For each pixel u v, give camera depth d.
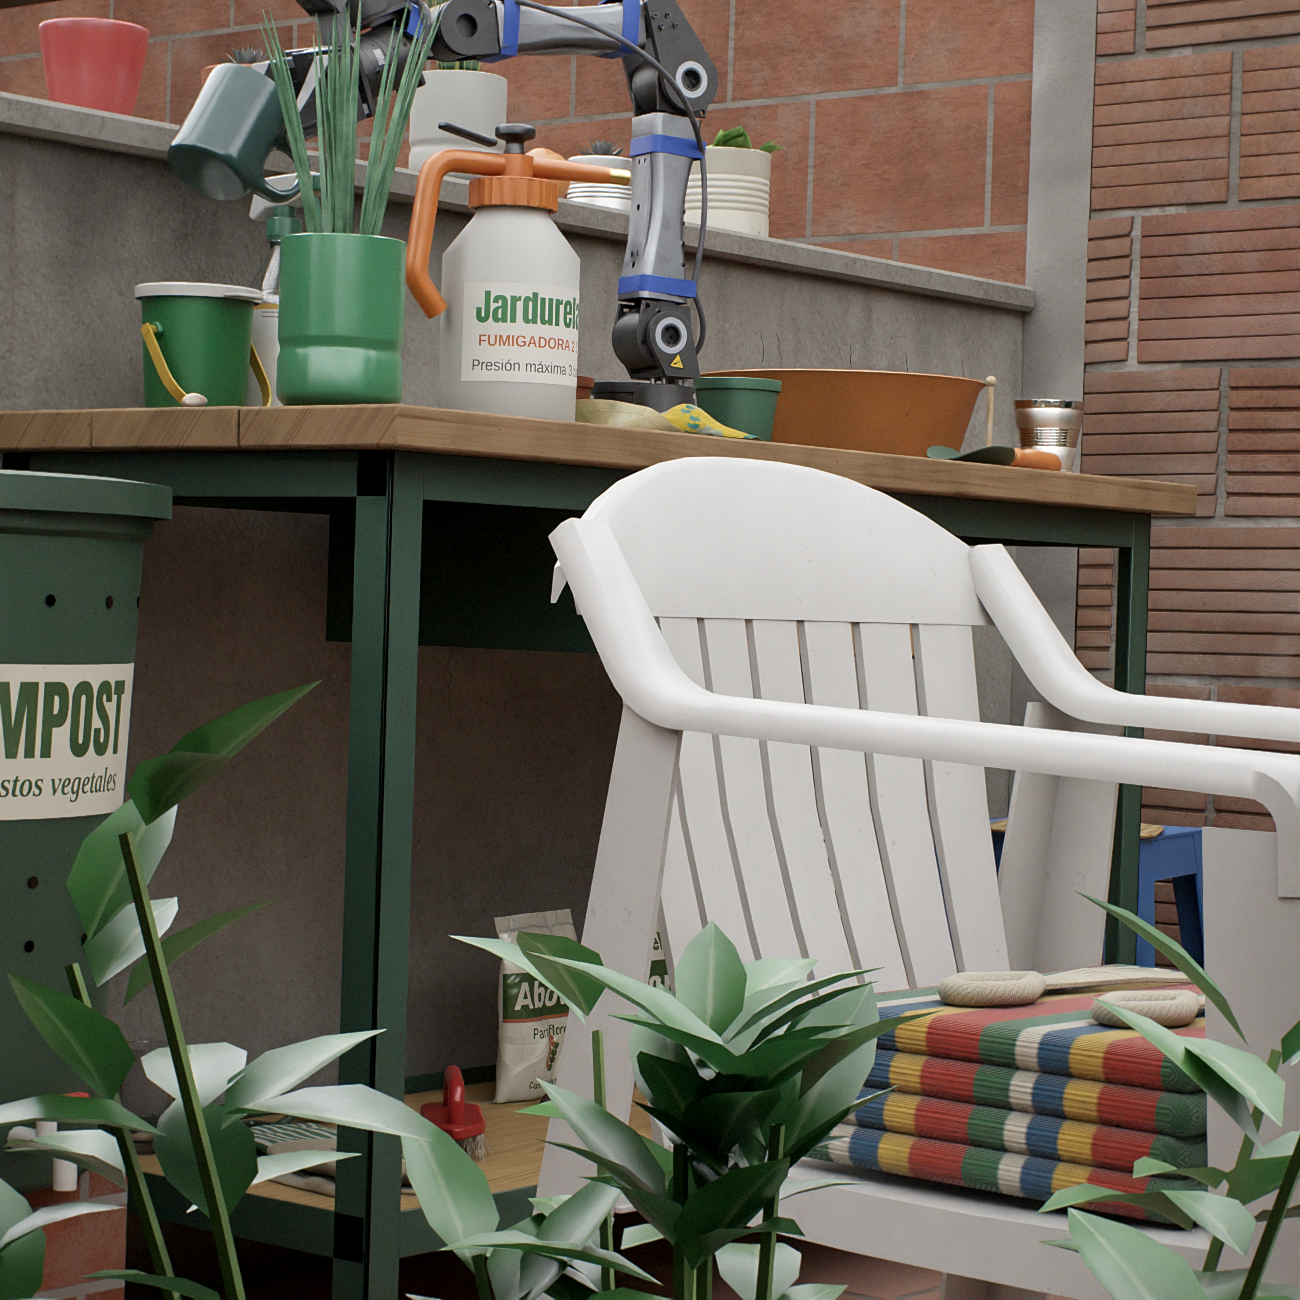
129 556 2.491
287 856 3.263
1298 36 4.116
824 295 3.994
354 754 2.604
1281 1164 0.344
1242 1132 1.398
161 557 3.110
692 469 1.877
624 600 1.729
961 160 4.453
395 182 3.329
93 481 2.395
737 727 1.633
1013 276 4.396
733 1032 0.333
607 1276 0.387
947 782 1.998
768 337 3.903
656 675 1.700
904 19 4.517
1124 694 2.001
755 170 3.882
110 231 3.044
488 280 2.812
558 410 2.834
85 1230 2.559
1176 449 4.218
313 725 3.287
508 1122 3.188
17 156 2.950
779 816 1.891
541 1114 0.370
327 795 3.308
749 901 1.842
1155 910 4.230
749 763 1.876
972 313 4.269
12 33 5.762
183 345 2.911
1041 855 2.038
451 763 3.462
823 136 4.605
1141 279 4.256
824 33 4.606
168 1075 0.326
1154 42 4.245
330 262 2.648
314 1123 3.145
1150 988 1.800
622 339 3.192
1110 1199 0.350
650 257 3.169
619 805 1.702
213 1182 0.314
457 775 3.470
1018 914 2.032
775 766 1.897
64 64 3.060
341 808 3.325
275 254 3.222
